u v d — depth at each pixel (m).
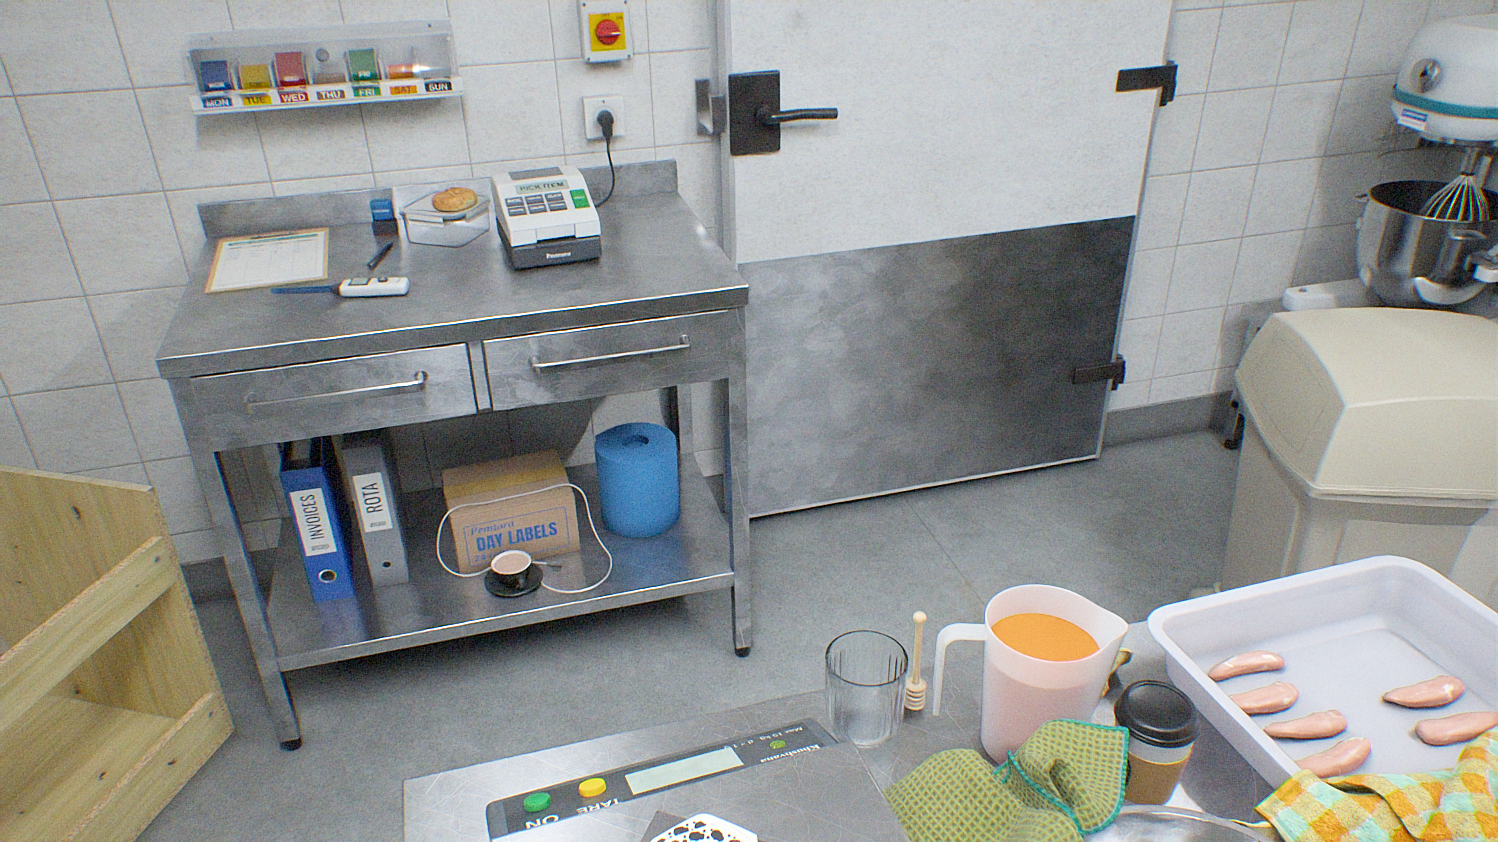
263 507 2.587
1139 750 0.893
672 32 2.322
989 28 2.410
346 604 2.265
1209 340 3.123
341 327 1.856
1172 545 2.776
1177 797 0.953
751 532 2.861
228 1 2.081
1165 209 2.871
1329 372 1.954
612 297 1.946
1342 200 3.012
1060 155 2.607
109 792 1.998
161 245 2.253
